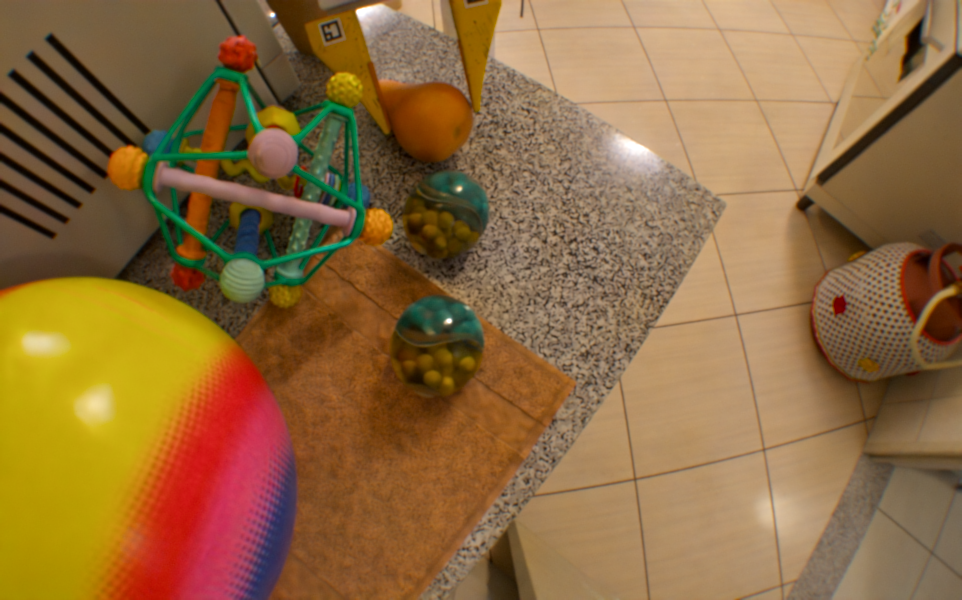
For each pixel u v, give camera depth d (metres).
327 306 0.337
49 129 0.222
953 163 0.783
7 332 0.125
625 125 1.456
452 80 0.410
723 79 1.526
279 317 0.335
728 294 1.251
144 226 0.340
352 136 0.280
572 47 1.583
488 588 0.849
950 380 0.881
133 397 0.141
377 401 0.313
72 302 0.152
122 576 0.113
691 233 0.351
